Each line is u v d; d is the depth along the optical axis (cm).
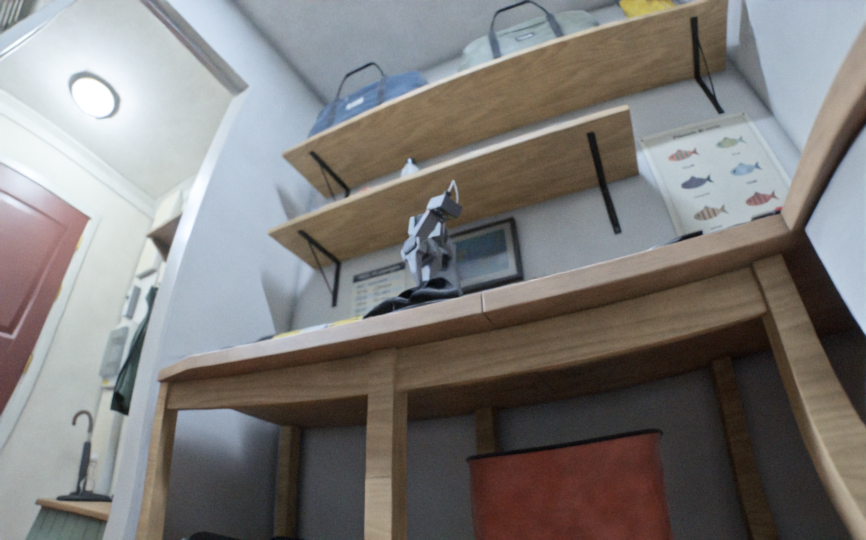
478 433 100.0
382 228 142.6
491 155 114.9
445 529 96.3
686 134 117.1
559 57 124.9
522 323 59.8
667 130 121.2
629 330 52.1
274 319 148.7
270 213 160.3
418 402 97.0
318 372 72.3
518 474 56.6
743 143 106.0
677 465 79.6
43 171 201.4
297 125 189.9
